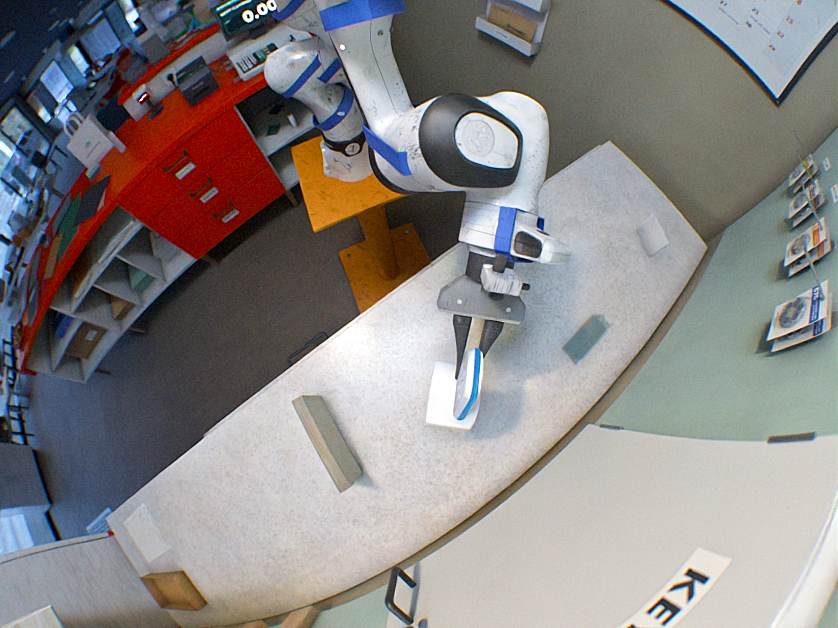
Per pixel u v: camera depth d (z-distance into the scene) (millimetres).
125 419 1340
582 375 575
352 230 1699
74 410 1309
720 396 232
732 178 528
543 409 558
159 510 468
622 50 583
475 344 601
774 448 72
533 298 628
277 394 574
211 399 1410
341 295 1582
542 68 870
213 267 1652
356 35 244
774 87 227
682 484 126
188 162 960
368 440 547
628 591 84
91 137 743
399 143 273
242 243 1696
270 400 570
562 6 614
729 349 275
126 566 357
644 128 709
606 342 594
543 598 124
